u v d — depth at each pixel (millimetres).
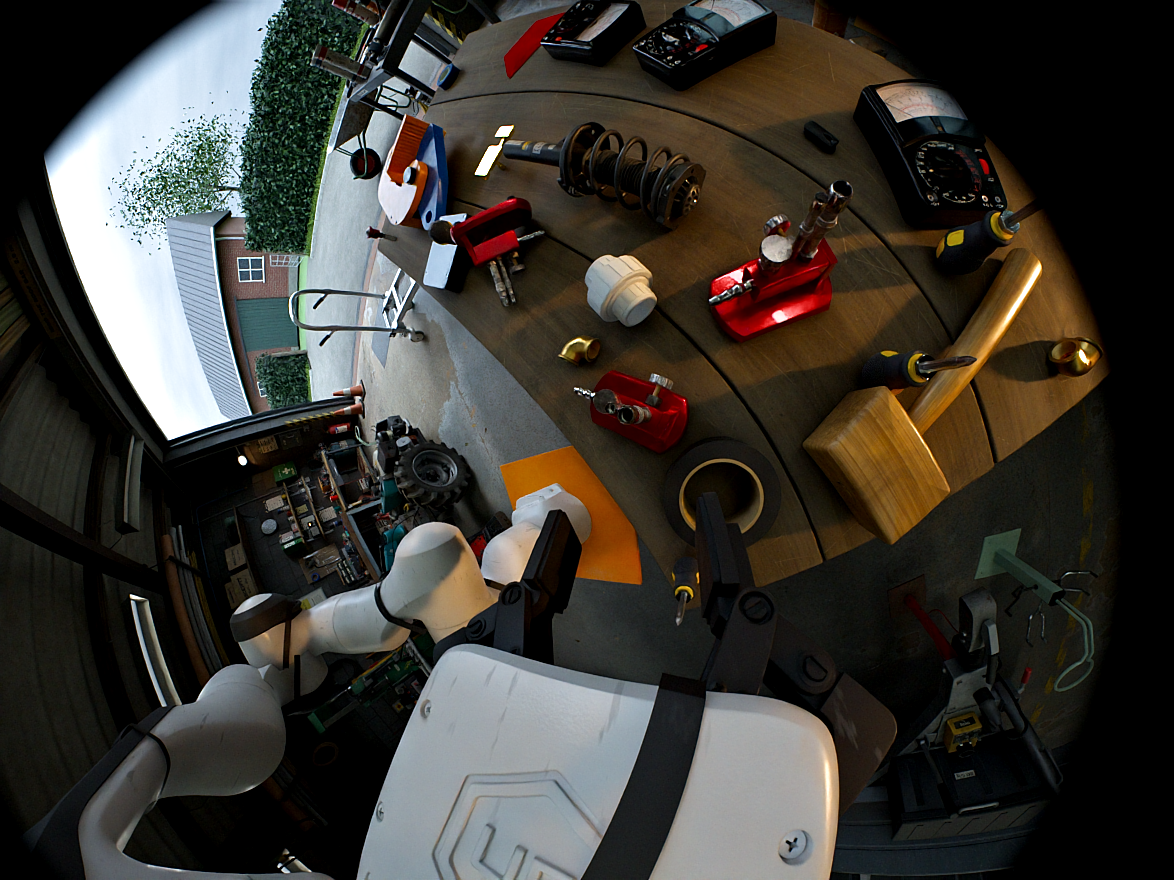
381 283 1577
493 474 1616
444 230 194
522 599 82
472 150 141
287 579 2235
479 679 51
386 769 1804
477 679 51
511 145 95
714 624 55
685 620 1085
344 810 1244
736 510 205
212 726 64
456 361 1405
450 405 1622
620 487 289
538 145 88
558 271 208
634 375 222
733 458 159
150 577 669
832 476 113
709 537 60
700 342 165
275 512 2433
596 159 82
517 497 628
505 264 238
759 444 167
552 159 98
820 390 109
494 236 204
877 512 77
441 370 1534
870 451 72
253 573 1841
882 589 367
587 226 159
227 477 1985
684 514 206
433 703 51
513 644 70
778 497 142
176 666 747
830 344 86
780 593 709
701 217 97
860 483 83
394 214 229
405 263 344
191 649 754
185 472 1362
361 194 1149
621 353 219
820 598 579
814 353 100
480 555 1568
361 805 1385
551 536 97
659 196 85
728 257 106
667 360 193
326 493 2875
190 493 1559
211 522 1756
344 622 271
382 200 214
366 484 3144
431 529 274
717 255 111
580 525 486
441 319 1324
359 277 1801
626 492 286
